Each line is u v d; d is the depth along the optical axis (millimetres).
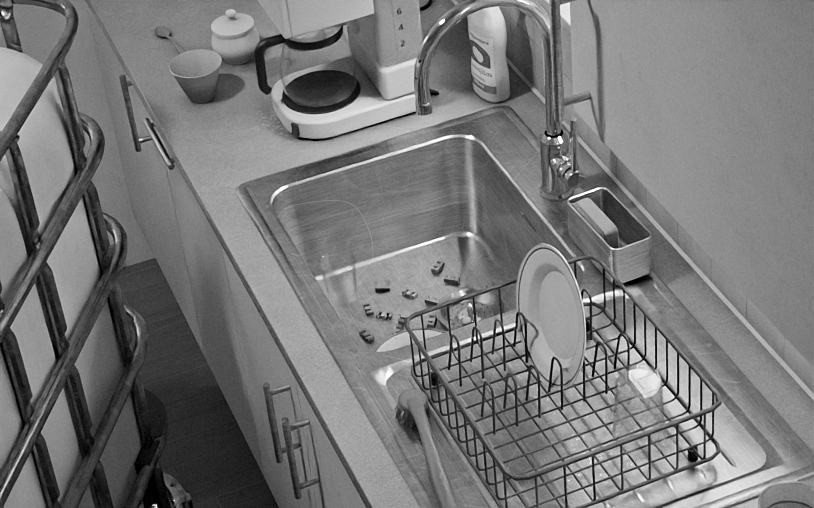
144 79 3310
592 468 2309
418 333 2880
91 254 3097
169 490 3610
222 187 3017
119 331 3214
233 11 3285
